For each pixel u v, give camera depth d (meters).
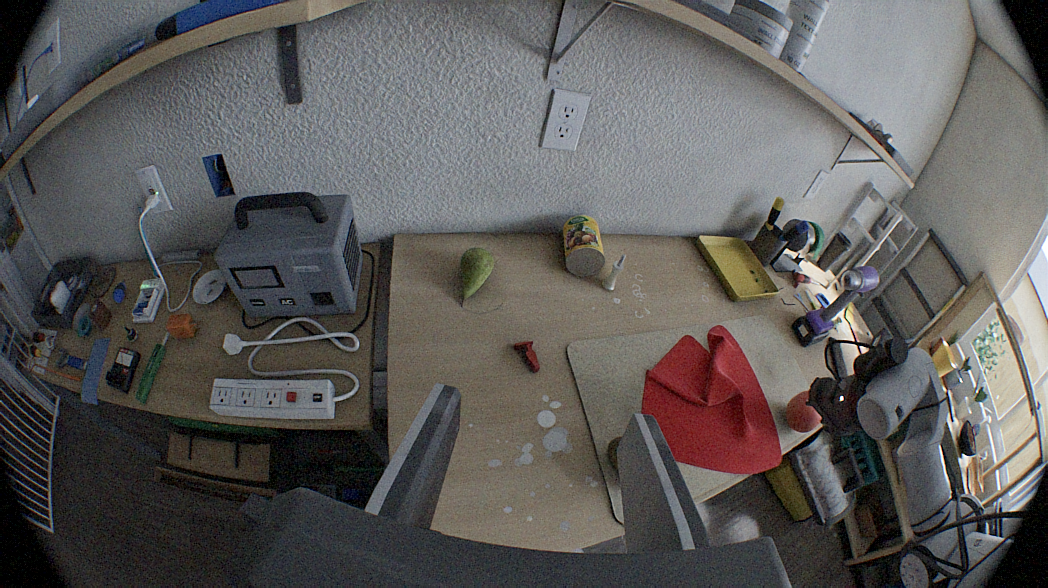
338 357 0.482
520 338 0.551
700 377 0.551
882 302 1.172
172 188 0.406
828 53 0.439
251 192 0.488
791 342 0.664
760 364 0.596
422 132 0.508
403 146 0.518
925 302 0.842
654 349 0.578
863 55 0.424
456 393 0.104
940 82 0.409
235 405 0.354
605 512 0.384
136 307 0.381
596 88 0.503
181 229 0.477
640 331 0.606
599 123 0.558
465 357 0.510
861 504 0.910
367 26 0.352
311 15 0.174
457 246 0.664
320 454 0.997
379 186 0.565
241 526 0.708
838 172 0.754
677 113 0.560
